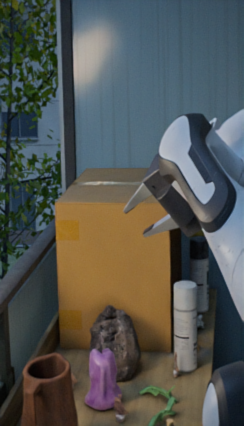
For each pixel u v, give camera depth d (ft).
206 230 3.169
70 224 7.009
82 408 6.107
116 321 6.663
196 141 3.499
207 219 3.147
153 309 7.020
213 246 3.156
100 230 6.973
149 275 6.970
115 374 6.117
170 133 3.677
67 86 8.681
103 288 7.064
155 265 6.945
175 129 3.659
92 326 6.878
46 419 5.188
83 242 7.020
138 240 6.930
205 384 6.428
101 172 8.257
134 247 6.948
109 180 7.845
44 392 5.163
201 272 7.913
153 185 4.334
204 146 3.443
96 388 6.055
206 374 6.606
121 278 7.019
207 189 3.234
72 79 8.662
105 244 6.988
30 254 7.045
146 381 6.524
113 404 6.042
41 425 5.189
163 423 5.835
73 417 5.304
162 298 6.988
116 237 6.960
